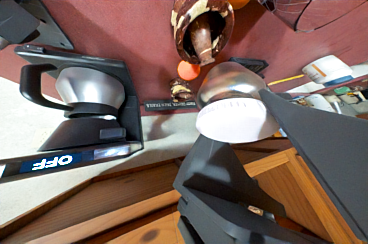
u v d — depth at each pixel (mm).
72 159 130
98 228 141
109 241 127
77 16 153
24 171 112
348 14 220
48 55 182
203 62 177
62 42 178
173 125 566
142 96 446
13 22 85
